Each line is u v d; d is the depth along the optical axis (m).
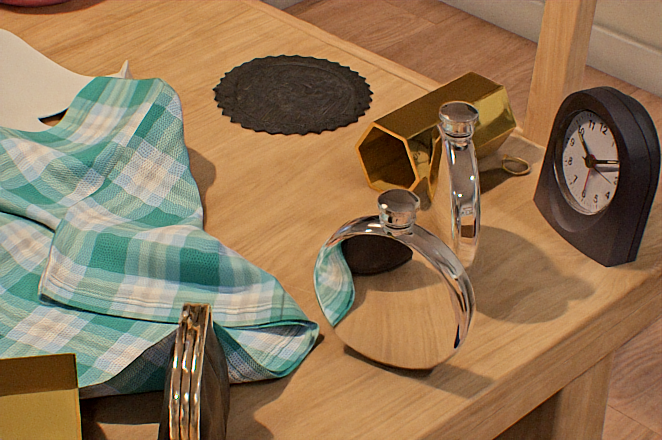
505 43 2.944
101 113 1.202
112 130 1.179
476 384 0.996
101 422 0.959
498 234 1.126
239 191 1.160
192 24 1.362
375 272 0.971
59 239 1.079
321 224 1.130
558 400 1.164
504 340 1.031
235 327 1.029
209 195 1.155
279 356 1.008
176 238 1.060
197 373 0.871
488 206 1.153
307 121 1.238
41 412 0.900
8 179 1.140
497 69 2.865
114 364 0.998
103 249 1.073
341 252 0.977
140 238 1.067
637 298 1.093
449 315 0.963
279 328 1.031
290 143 1.214
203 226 1.124
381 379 0.997
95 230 1.085
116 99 1.201
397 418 0.968
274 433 0.955
